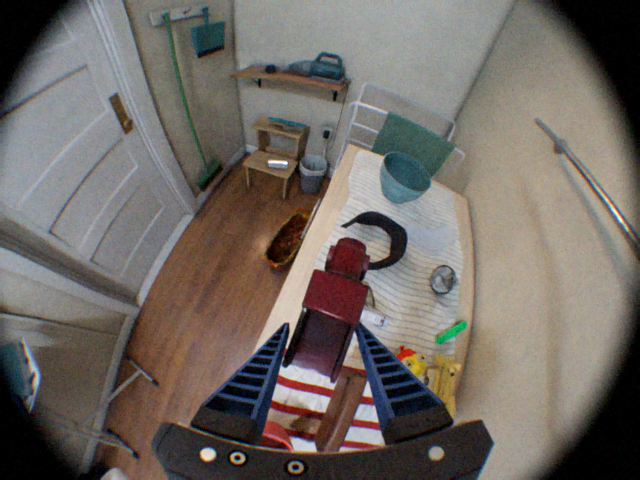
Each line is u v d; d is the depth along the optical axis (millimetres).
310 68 853
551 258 201
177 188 1163
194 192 1369
